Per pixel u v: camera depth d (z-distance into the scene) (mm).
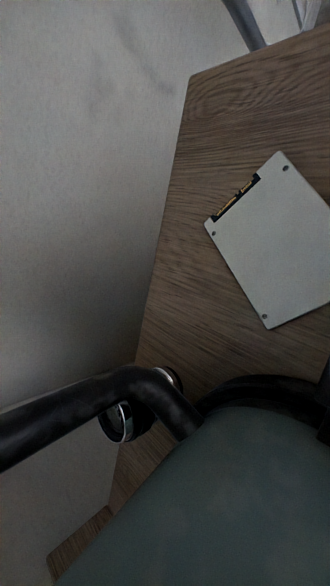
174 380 217
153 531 82
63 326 525
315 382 147
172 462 120
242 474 97
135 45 432
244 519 80
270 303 154
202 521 81
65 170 419
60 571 274
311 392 134
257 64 157
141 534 83
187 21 490
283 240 146
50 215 427
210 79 182
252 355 174
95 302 566
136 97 467
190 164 201
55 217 434
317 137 137
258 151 161
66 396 118
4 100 331
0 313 422
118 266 579
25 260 422
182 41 497
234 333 183
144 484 117
